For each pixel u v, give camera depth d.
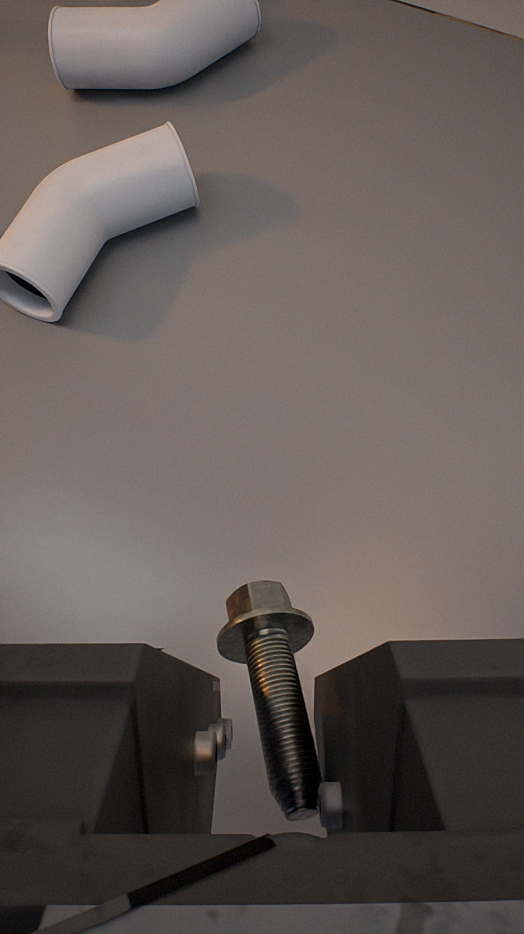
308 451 0.314
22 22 0.446
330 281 0.350
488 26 0.414
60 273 0.323
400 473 0.307
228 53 0.421
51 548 0.304
